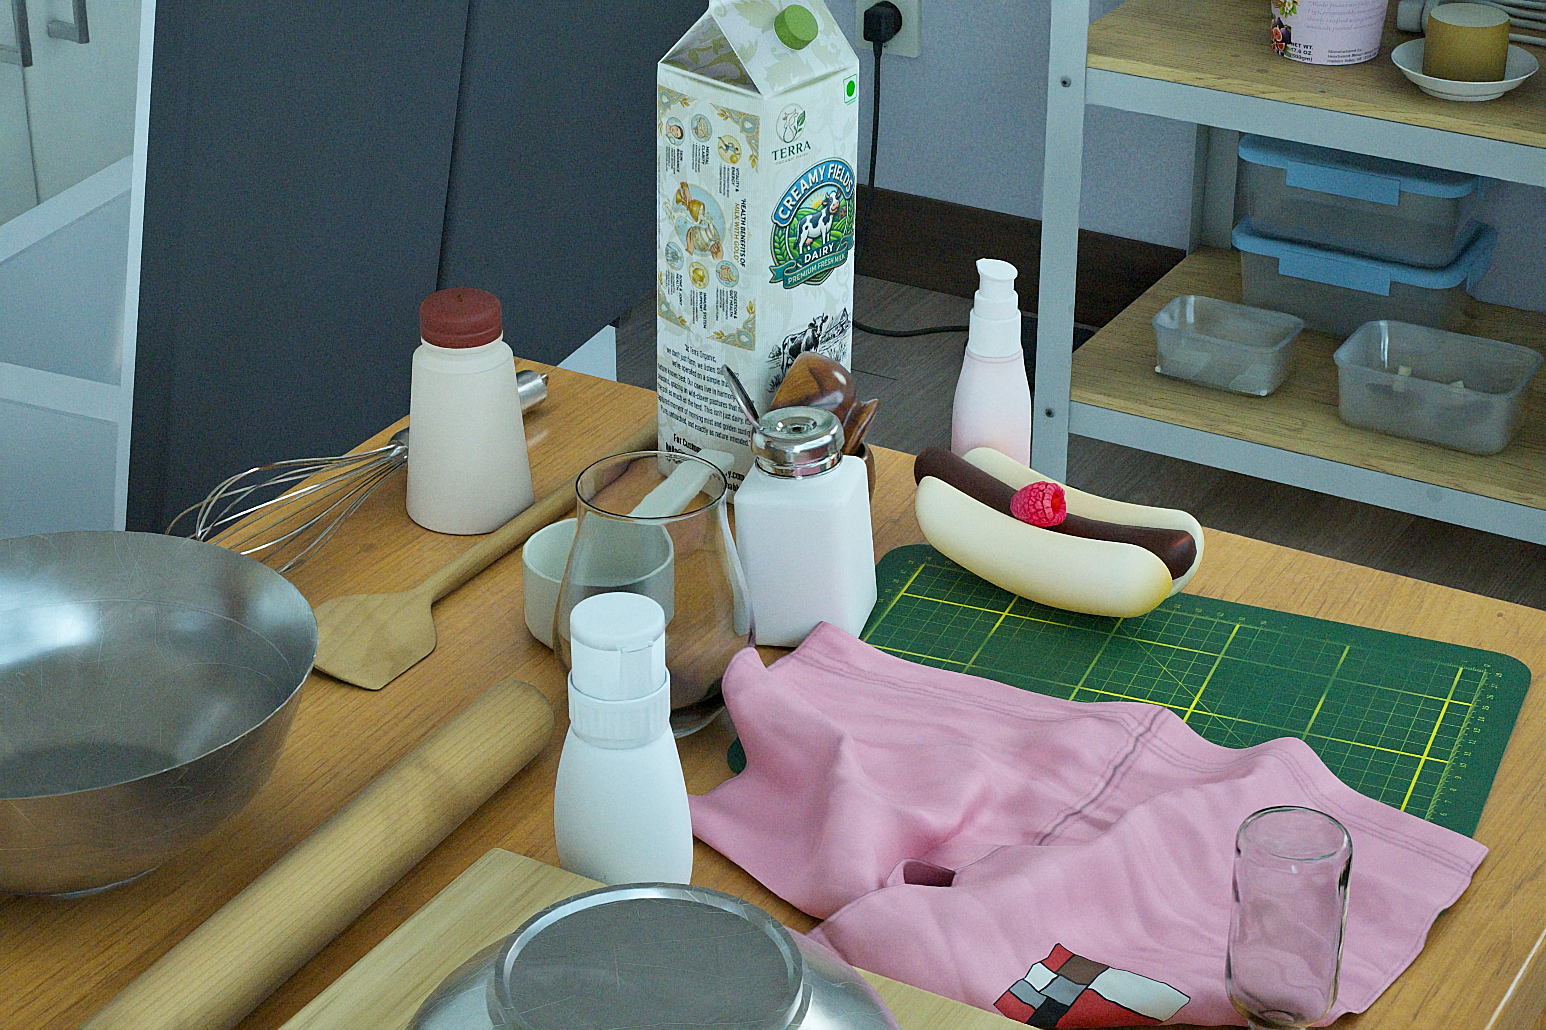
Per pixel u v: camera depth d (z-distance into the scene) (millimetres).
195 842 1159
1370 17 2585
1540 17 2704
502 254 1953
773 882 1174
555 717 1292
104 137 2767
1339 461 2666
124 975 1128
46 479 2061
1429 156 2507
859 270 3319
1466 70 2509
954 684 1307
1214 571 1409
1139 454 2925
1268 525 2793
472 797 1203
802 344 1431
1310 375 2800
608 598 1130
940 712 1286
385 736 1279
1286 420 2714
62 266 2331
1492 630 1359
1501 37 2505
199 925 1156
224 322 1637
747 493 1317
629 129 2079
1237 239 2870
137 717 1269
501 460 1432
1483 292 2965
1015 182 3182
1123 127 3091
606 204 2089
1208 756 1255
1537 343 2864
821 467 1312
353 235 1744
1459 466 2632
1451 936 1149
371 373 1832
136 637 1280
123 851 1130
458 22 1774
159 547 1274
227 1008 1076
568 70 1947
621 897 980
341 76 1662
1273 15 2619
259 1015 1106
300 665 1212
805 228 1404
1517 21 2690
